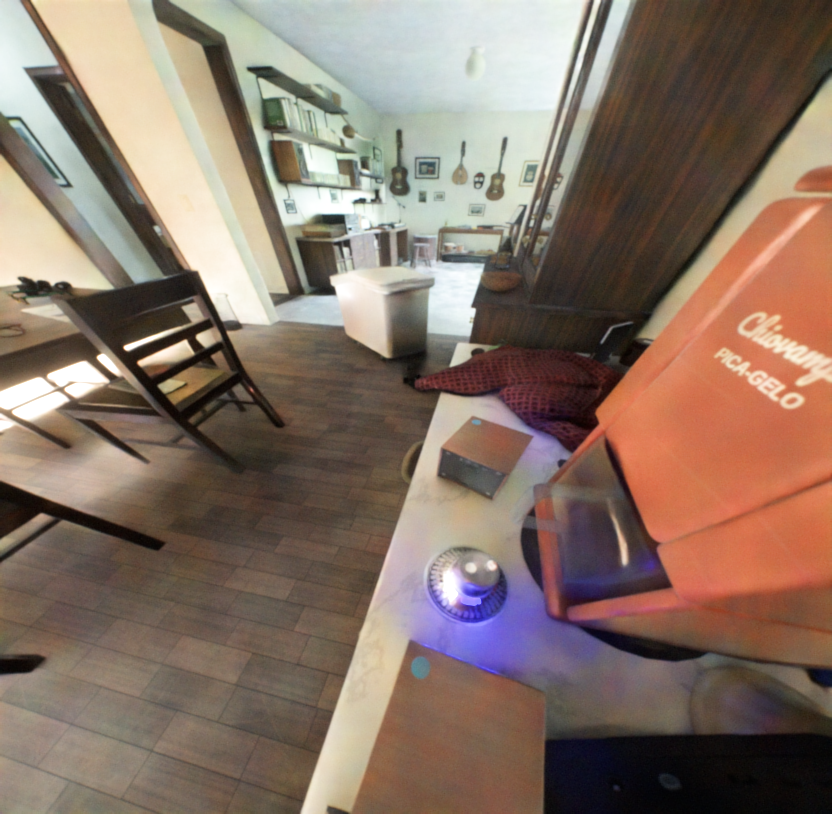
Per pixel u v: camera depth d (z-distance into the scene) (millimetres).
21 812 545
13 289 1166
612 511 222
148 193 1993
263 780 580
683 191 567
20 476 1201
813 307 68
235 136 2470
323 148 3392
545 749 118
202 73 2254
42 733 626
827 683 155
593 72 1023
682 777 99
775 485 68
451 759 103
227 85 2231
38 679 696
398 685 119
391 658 165
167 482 1187
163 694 679
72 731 629
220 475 1222
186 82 2311
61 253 2341
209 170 1875
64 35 1462
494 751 105
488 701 115
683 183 558
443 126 4581
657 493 105
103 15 1385
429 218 5616
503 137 4554
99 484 1174
